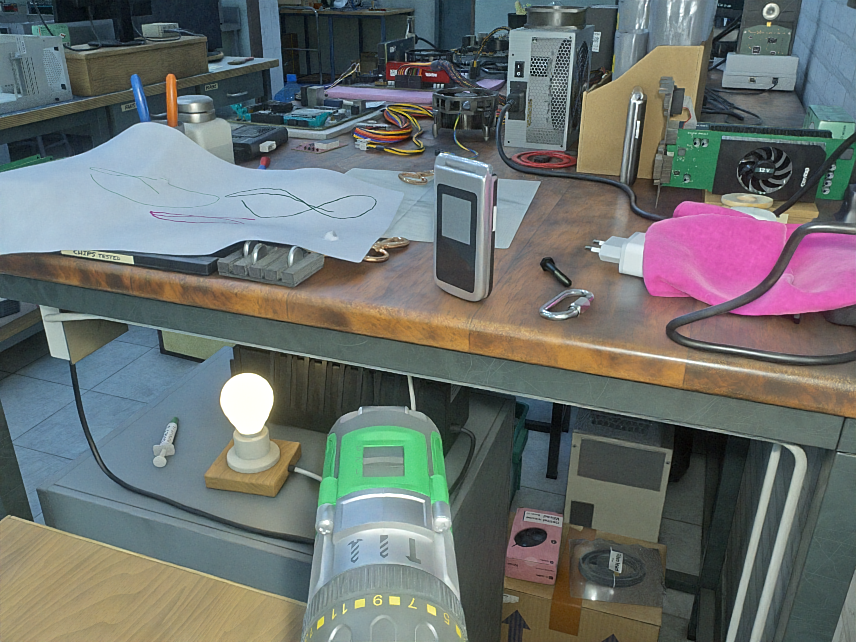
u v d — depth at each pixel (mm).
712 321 543
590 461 1425
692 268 583
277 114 1129
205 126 880
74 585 555
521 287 599
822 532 529
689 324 538
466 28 7055
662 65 846
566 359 527
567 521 1500
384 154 1010
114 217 701
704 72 971
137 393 2285
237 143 974
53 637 513
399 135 1072
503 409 1077
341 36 7395
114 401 2244
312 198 768
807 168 707
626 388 536
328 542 286
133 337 2625
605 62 1523
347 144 1057
